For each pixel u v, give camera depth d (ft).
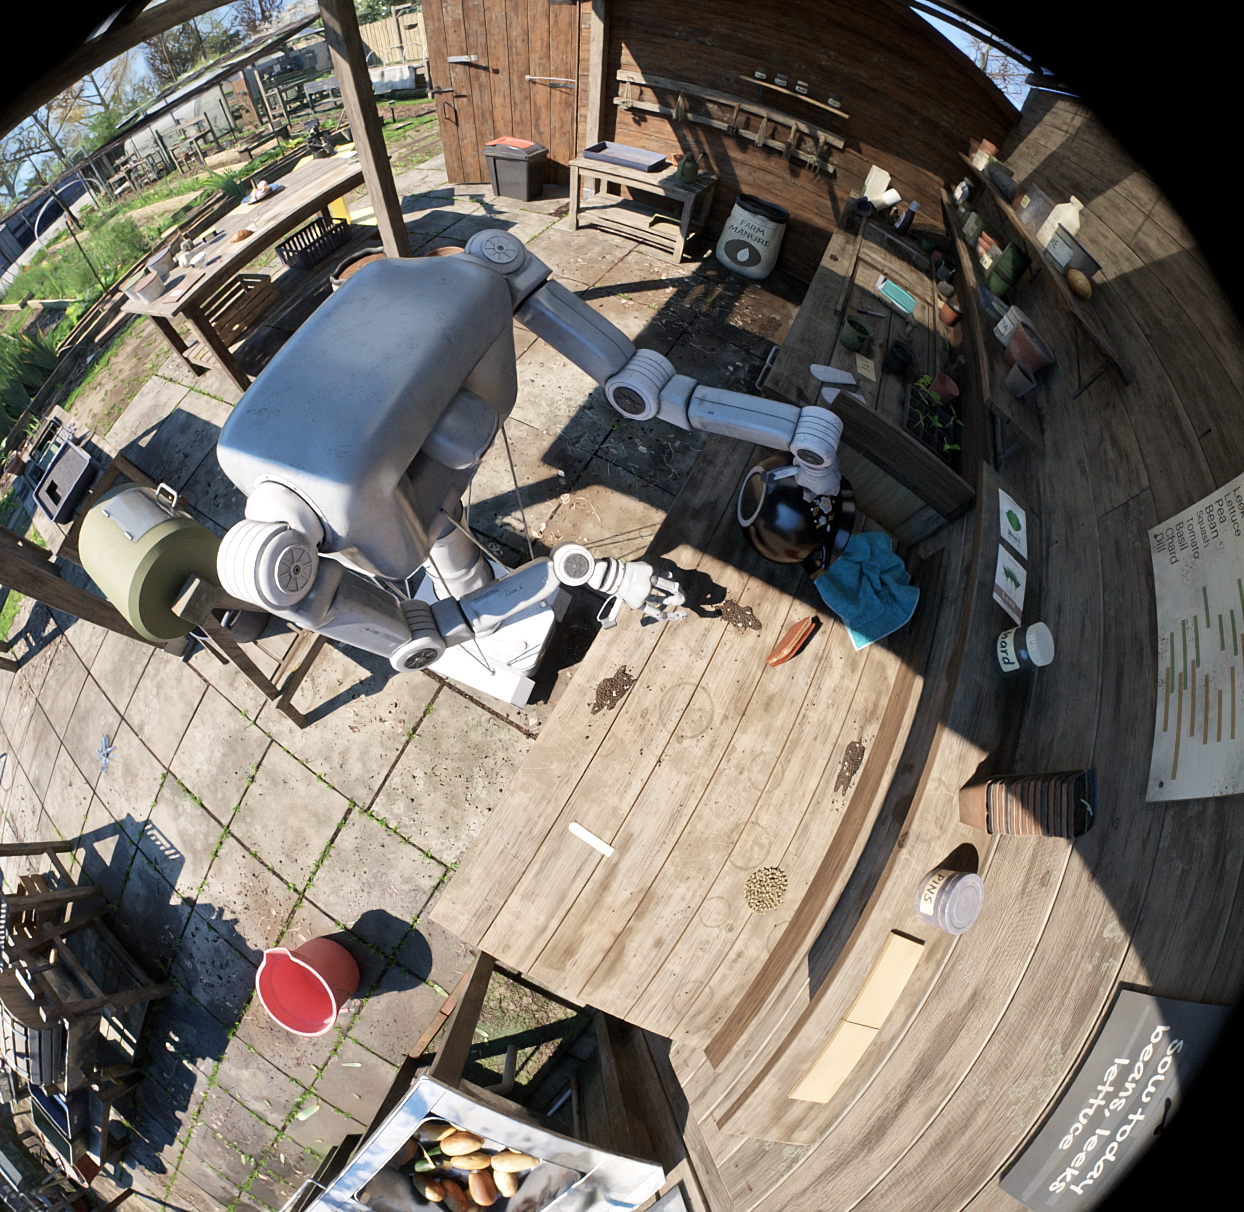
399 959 5.107
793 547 2.770
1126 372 0.890
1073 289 0.991
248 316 6.245
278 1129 4.339
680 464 6.428
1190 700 0.561
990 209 2.521
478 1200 2.285
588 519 6.244
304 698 5.793
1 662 5.467
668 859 2.904
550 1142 2.210
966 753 1.654
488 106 5.999
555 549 2.614
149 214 10.812
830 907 2.517
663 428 6.568
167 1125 4.061
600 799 2.989
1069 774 1.003
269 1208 3.720
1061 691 1.452
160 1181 3.448
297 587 1.586
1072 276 0.926
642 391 2.130
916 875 1.553
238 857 5.350
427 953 5.129
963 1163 0.509
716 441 3.536
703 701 3.111
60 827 5.326
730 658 3.168
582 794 2.997
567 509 6.277
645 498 6.307
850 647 3.173
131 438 6.953
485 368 2.040
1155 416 0.732
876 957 1.484
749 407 1.944
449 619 2.505
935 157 2.856
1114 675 1.090
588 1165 2.147
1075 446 1.569
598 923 2.822
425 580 5.246
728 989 2.687
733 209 6.205
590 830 2.949
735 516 3.386
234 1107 4.377
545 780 3.019
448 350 1.576
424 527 2.199
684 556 3.321
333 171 5.228
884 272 3.814
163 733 5.697
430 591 5.218
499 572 5.629
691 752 3.044
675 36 3.007
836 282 3.723
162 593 2.924
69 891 4.403
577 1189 2.081
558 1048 4.754
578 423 6.590
